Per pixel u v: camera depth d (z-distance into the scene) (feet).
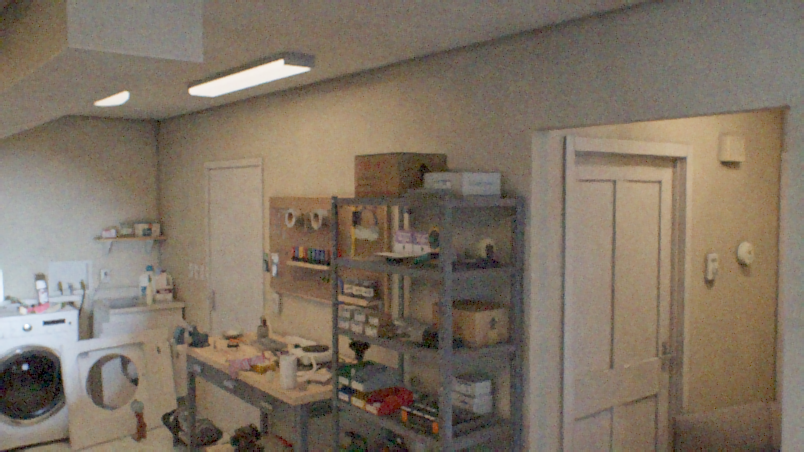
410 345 9.410
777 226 13.786
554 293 9.761
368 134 12.354
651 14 7.909
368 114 12.336
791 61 6.742
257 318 16.066
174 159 19.962
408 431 9.327
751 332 13.293
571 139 9.797
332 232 10.665
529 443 9.559
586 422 10.688
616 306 10.972
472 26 9.100
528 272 9.482
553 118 9.065
